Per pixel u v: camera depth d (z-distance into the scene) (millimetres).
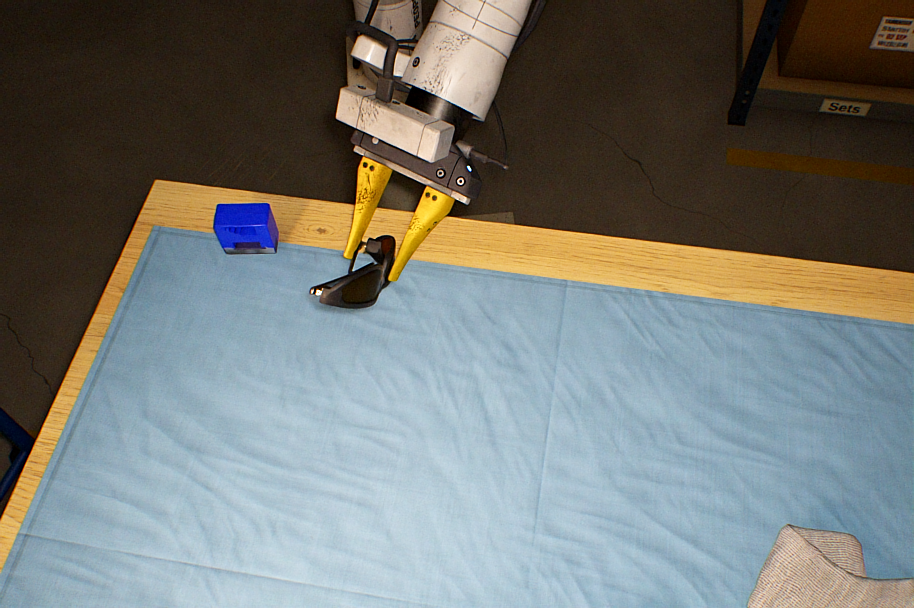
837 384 786
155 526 737
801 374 792
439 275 861
